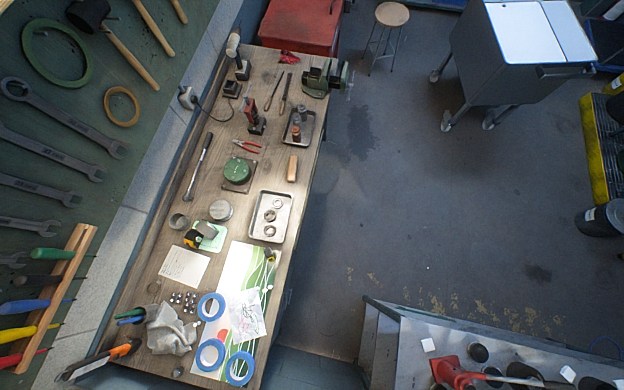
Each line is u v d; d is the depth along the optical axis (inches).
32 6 21.17
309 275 75.89
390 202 83.15
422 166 87.29
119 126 31.67
